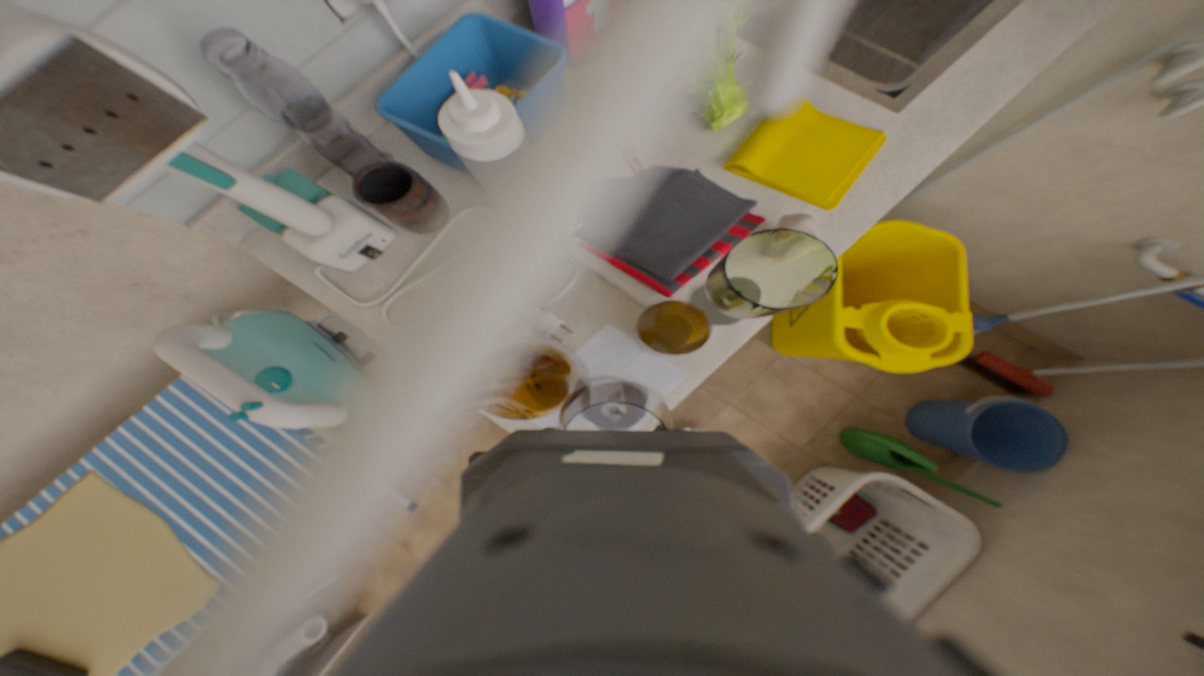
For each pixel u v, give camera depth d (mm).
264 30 327
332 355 445
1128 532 763
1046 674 688
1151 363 864
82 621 420
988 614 820
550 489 59
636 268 396
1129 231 763
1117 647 653
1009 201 848
